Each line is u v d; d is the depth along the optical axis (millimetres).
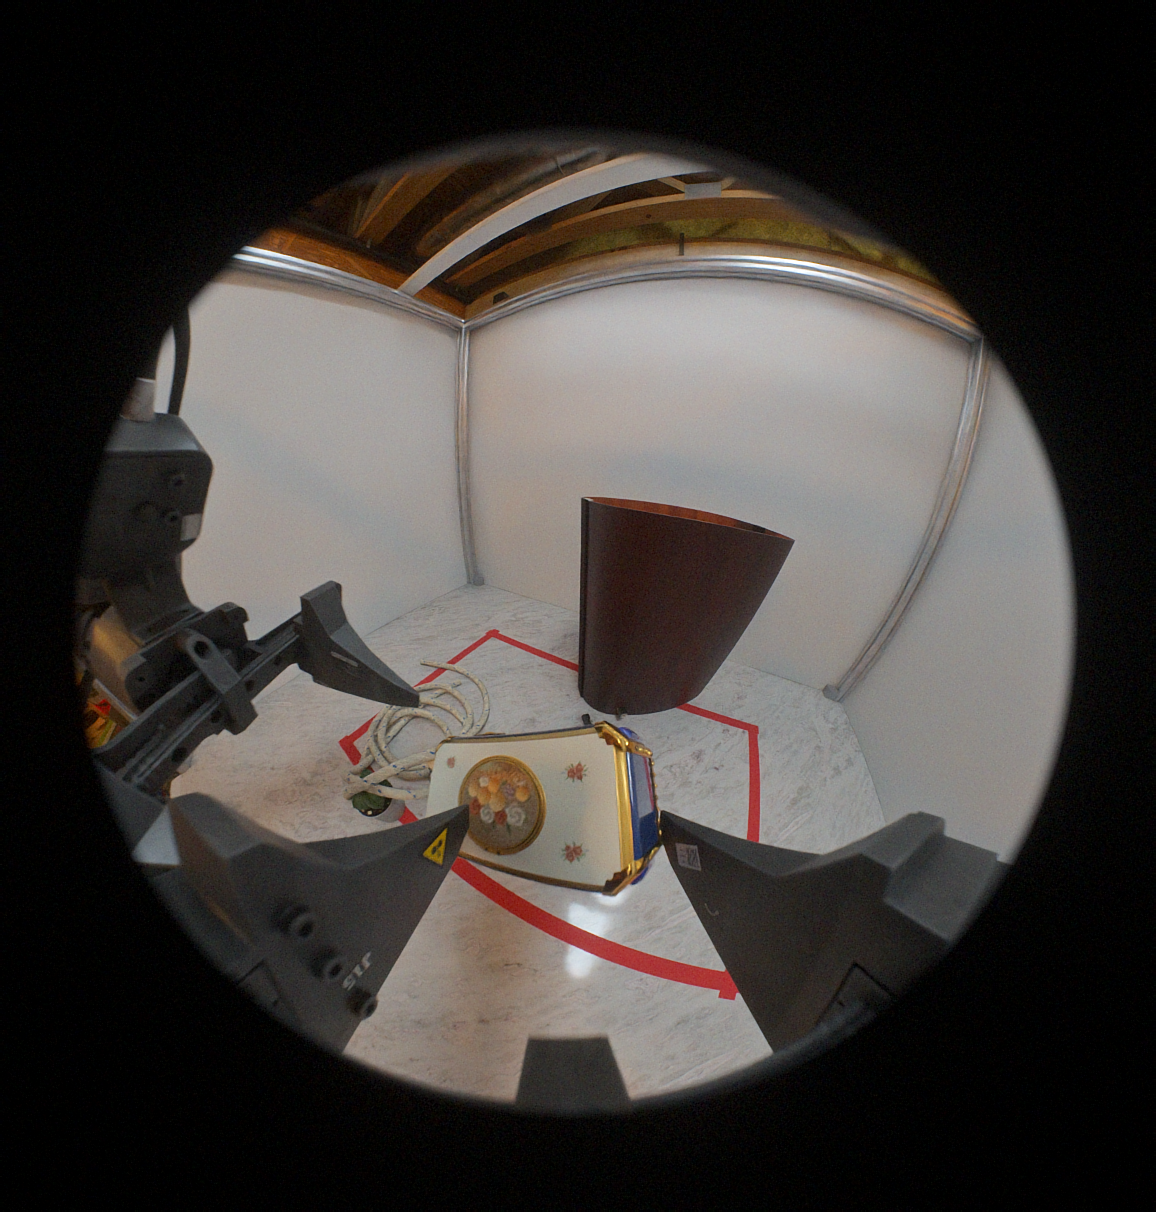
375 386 310
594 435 441
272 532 260
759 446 314
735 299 179
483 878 177
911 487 184
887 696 263
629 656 303
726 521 379
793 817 219
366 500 421
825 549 330
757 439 309
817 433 247
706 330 238
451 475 605
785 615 426
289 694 318
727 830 224
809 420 244
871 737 270
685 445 377
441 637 546
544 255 445
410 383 371
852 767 259
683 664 322
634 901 164
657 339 283
